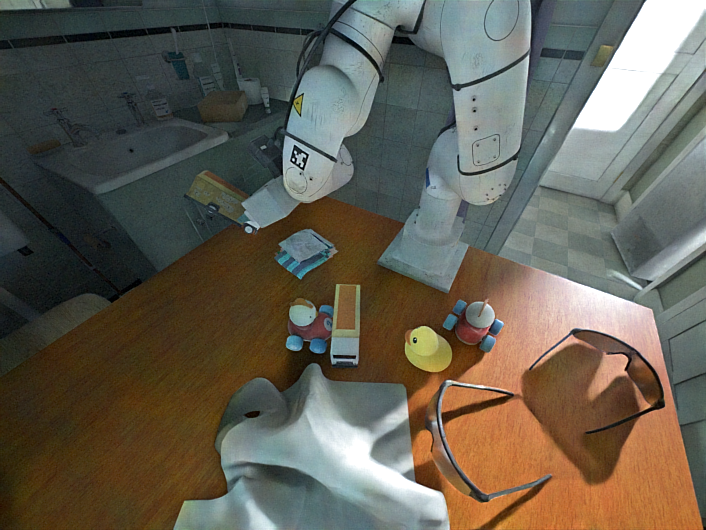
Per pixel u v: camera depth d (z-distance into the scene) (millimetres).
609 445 385
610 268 1777
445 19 250
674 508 339
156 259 1069
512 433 394
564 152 2270
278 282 591
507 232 1305
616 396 432
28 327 910
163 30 1160
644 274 1668
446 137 438
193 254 649
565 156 2285
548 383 445
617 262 1818
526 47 255
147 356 469
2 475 353
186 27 1228
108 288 1351
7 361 827
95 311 958
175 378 443
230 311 536
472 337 469
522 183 1125
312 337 471
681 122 1835
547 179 2453
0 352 847
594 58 796
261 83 1464
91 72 1019
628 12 728
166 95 1260
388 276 607
